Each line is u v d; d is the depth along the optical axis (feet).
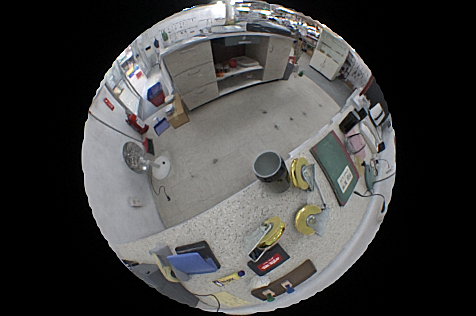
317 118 4.352
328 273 0.358
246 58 4.011
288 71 4.663
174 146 3.802
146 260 0.541
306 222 0.700
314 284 0.325
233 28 1.807
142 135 4.033
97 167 0.960
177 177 3.391
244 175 3.435
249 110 4.372
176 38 6.050
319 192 0.872
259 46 3.115
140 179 2.835
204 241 0.723
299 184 0.726
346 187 0.823
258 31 2.044
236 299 0.426
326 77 6.277
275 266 0.600
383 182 0.548
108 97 1.414
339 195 0.801
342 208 0.795
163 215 2.899
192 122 4.179
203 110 4.402
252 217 0.829
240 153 3.694
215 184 3.333
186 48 1.796
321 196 0.850
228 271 0.630
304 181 0.774
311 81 5.715
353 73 5.147
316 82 5.760
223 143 3.825
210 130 4.022
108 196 1.116
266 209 0.851
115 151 1.931
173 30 4.633
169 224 2.803
